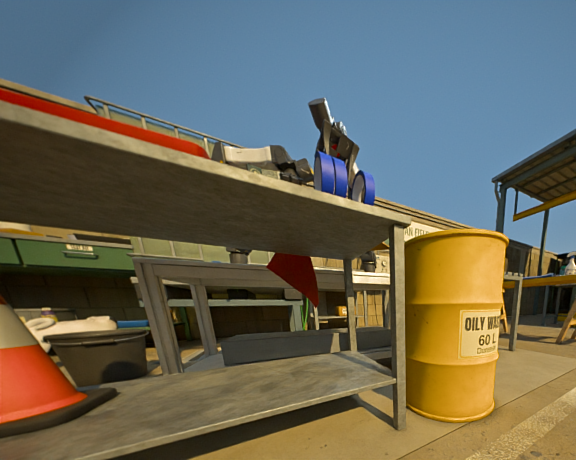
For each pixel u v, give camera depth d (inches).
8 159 10.66
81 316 75.73
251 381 22.73
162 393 19.83
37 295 70.05
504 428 24.52
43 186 13.05
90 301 76.30
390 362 53.14
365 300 113.84
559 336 74.46
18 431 13.44
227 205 15.77
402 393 23.62
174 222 18.82
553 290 283.37
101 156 10.53
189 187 13.34
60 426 14.48
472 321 23.47
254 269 30.16
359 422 26.13
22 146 9.82
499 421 25.99
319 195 15.26
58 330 49.81
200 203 15.42
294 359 31.84
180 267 26.43
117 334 39.59
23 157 10.53
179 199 14.81
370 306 140.21
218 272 28.23
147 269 25.09
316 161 16.86
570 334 96.41
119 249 61.59
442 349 24.43
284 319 112.83
